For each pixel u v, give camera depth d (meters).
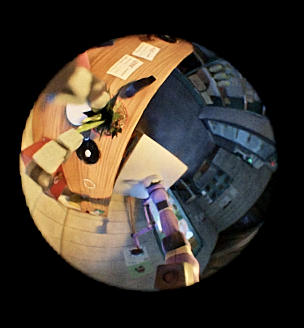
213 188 1.333
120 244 0.391
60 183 0.138
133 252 0.194
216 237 0.602
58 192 0.117
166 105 0.859
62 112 0.068
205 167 1.848
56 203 0.182
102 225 0.495
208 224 1.080
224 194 1.239
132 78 0.099
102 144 0.189
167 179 0.521
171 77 0.543
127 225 0.663
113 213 0.720
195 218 1.221
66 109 0.068
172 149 1.385
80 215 0.413
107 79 0.079
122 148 0.219
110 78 0.080
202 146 1.643
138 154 0.333
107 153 0.210
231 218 0.666
